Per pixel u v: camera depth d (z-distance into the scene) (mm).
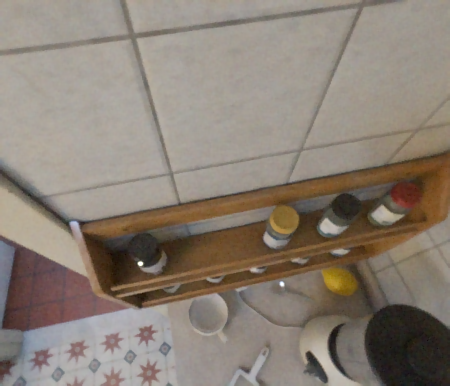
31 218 288
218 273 426
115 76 180
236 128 250
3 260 1676
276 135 271
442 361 386
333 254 591
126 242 429
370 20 183
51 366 1481
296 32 180
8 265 1710
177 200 345
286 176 350
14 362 1494
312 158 324
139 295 554
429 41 209
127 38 160
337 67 212
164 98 204
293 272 592
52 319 1598
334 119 268
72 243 364
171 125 230
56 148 225
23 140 210
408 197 382
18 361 1496
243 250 444
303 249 410
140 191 309
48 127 204
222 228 462
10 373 1470
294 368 705
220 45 176
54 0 137
